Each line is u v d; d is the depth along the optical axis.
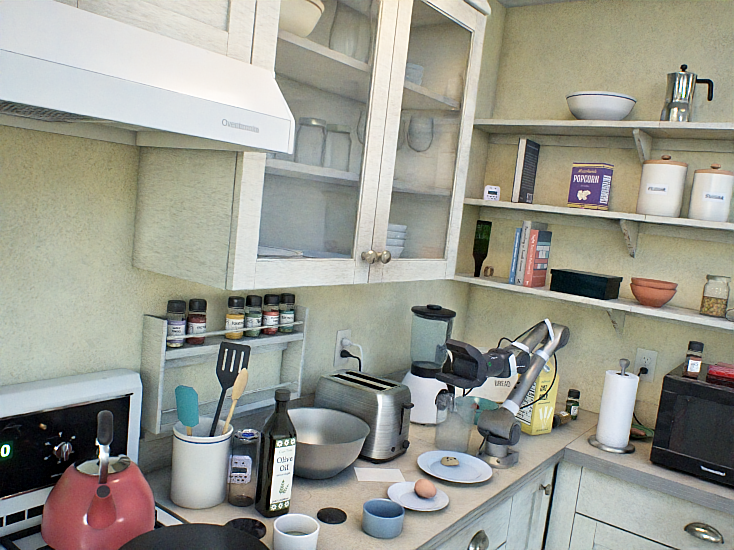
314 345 1.925
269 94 1.051
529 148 2.370
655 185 2.057
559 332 1.892
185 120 0.897
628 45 2.284
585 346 2.410
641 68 2.260
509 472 1.726
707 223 1.933
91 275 1.310
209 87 0.939
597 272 2.375
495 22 2.509
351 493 1.496
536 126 2.279
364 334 2.126
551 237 2.478
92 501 1.063
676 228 2.189
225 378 1.473
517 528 1.835
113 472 1.126
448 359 2.275
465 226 2.572
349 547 1.257
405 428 1.744
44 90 0.735
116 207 1.332
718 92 2.116
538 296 2.495
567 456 1.968
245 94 1.000
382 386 1.741
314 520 1.256
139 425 1.369
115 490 1.112
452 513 1.450
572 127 2.208
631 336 2.308
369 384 1.760
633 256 2.274
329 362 1.997
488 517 1.621
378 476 1.607
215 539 1.131
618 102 2.119
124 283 1.375
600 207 2.204
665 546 1.824
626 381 1.962
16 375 1.217
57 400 1.210
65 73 0.752
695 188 2.015
